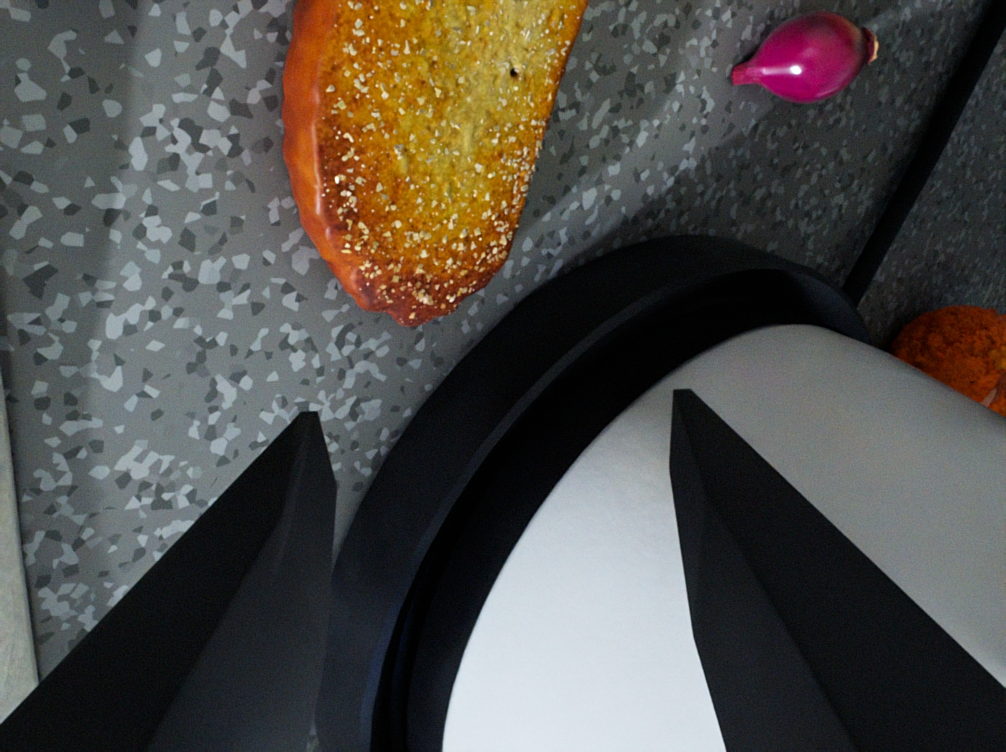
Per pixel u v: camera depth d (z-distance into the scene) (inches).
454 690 7.38
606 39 7.55
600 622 6.58
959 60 10.93
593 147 7.90
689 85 8.33
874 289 11.76
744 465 2.90
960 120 11.47
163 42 5.49
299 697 3.05
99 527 6.42
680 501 3.33
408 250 6.53
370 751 7.68
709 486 2.81
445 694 7.41
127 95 5.48
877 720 2.04
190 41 5.58
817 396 7.21
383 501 7.53
